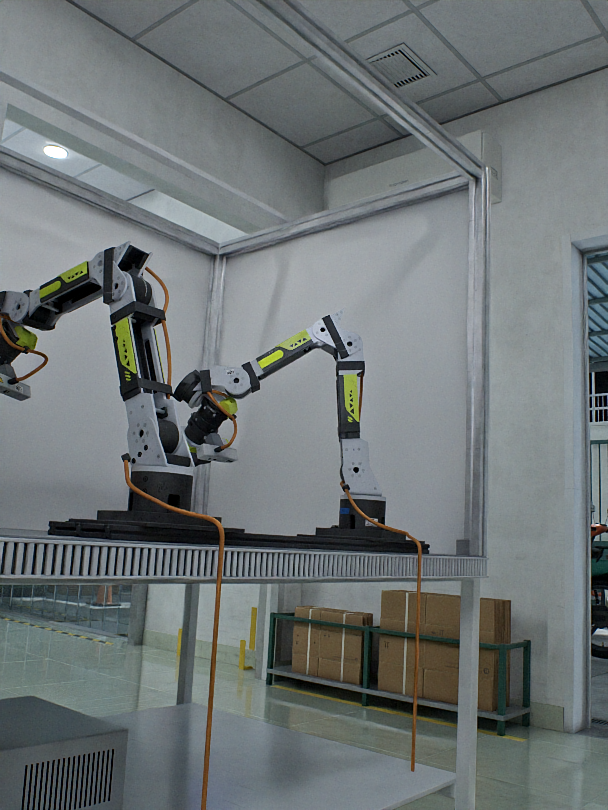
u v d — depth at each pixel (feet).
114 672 12.639
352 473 4.939
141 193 18.991
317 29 4.585
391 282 6.745
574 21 10.388
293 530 6.980
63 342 6.774
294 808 4.590
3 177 6.428
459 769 5.372
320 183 14.810
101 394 7.047
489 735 9.699
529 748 9.122
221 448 4.899
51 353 6.671
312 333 5.112
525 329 11.507
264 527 7.223
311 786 5.032
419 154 12.550
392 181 12.812
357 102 12.720
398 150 13.790
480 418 5.785
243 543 3.780
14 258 6.458
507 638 10.422
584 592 10.611
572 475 10.619
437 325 6.346
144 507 3.564
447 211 6.482
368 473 4.943
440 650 10.588
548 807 6.982
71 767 4.088
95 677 12.098
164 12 10.710
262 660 12.902
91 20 10.846
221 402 4.990
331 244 7.304
